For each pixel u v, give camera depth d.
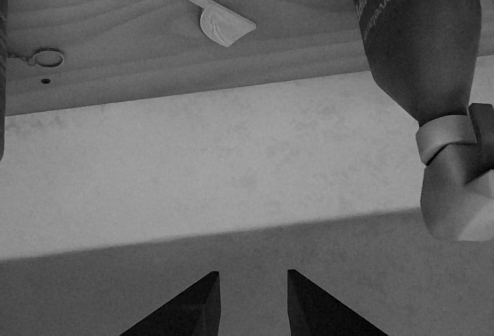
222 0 0.684
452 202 0.502
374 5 0.573
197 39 0.725
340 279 0.709
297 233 0.730
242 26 0.708
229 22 0.702
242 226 0.736
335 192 0.745
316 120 0.779
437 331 0.685
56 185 0.765
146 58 0.740
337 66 0.782
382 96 0.786
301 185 0.750
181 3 0.682
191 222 0.741
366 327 0.154
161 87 0.781
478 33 0.537
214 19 0.696
